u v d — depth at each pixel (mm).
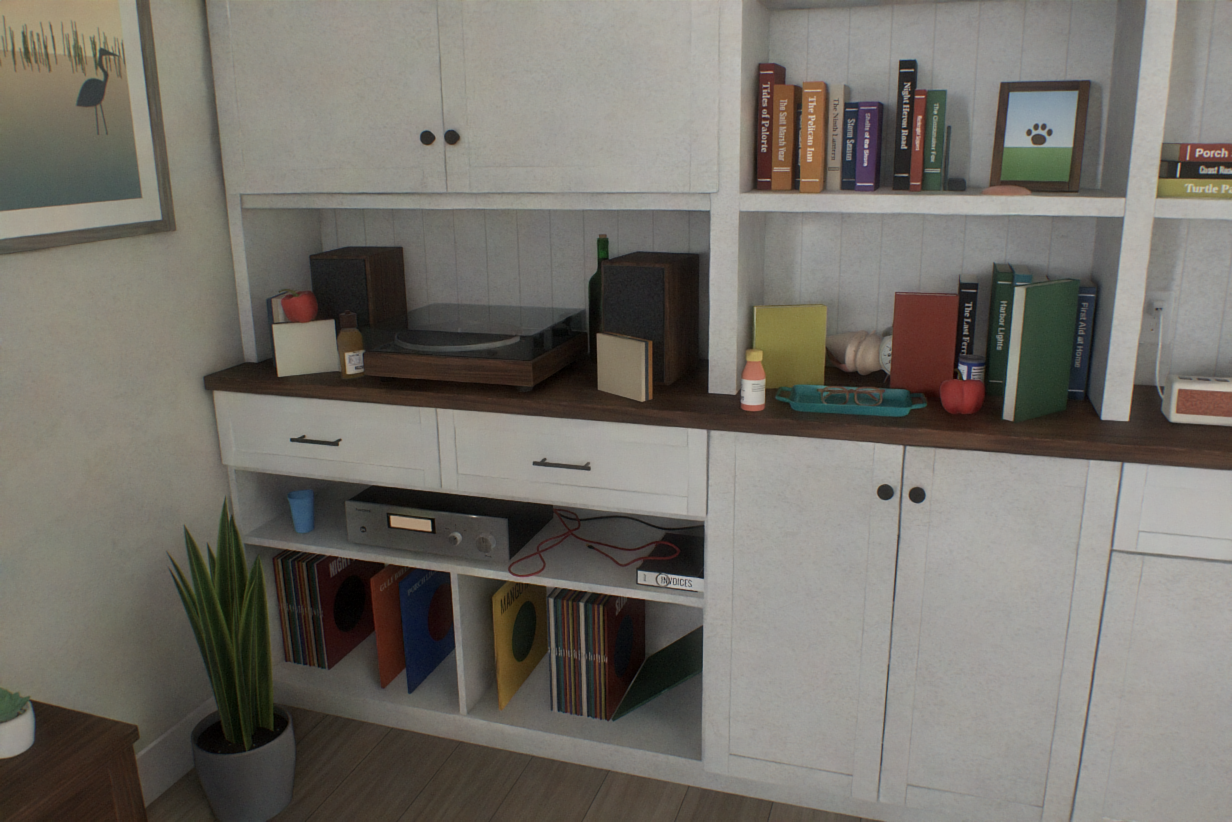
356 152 2178
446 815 2190
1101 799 1900
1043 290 1786
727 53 1884
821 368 2106
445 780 2313
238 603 2189
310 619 2573
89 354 2001
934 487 1852
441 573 2600
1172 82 1929
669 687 2279
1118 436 1737
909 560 1899
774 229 2263
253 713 2181
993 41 2015
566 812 2196
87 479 2018
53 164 1864
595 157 2007
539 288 2489
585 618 2301
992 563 1854
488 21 2003
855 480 1898
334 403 2233
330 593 2580
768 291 2305
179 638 2310
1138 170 1711
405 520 2312
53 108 1853
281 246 2492
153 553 2213
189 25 2196
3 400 1814
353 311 2354
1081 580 1803
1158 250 2018
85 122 1928
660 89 1929
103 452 2055
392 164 2157
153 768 2232
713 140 1916
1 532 1828
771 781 2128
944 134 2093
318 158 2212
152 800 2233
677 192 1967
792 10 2125
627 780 2305
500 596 2348
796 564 1983
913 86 1939
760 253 2228
